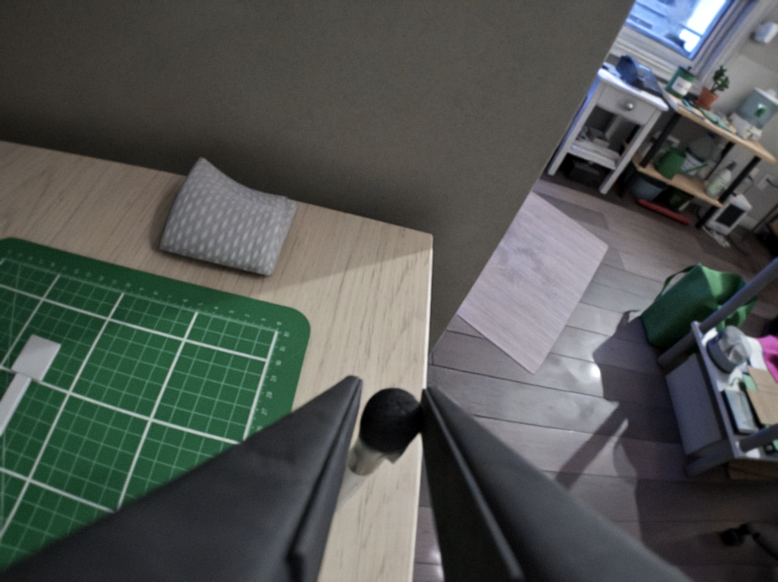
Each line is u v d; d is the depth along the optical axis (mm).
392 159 320
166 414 196
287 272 276
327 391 86
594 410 1154
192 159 338
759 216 2285
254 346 233
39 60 266
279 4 236
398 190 342
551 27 228
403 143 308
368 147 314
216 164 340
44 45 256
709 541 939
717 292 1326
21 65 269
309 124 304
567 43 234
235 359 225
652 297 1568
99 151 336
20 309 206
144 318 226
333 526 186
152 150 333
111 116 307
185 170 347
